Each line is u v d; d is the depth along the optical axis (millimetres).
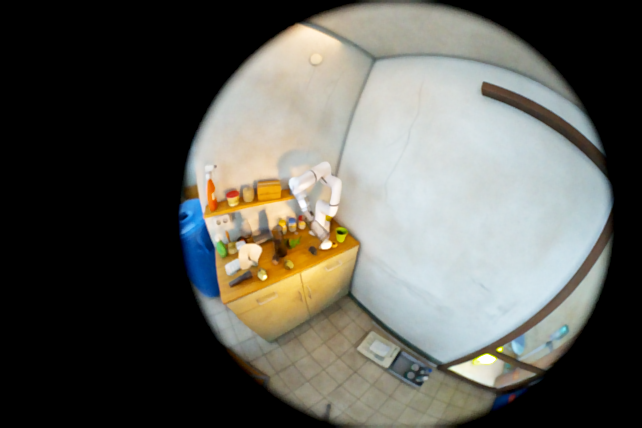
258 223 756
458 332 845
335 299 1300
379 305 1255
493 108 491
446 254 799
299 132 718
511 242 588
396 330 1227
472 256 716
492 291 675
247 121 406
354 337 1124
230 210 463
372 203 1018
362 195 1055
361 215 1104
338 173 1162
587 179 285
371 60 710
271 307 604
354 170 1051
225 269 435
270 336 650
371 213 1042
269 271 619
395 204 916
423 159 757
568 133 274
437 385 802
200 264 445
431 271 874
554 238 448
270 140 589
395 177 875
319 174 732
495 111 491
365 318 1359
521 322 572
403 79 681
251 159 543
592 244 293
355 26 330
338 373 740
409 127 753
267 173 678
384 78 742
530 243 530
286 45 265
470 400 593
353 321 1278
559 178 392
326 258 904
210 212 357
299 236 958
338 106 816
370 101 845
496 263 646
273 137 595
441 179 730
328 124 850
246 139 457
